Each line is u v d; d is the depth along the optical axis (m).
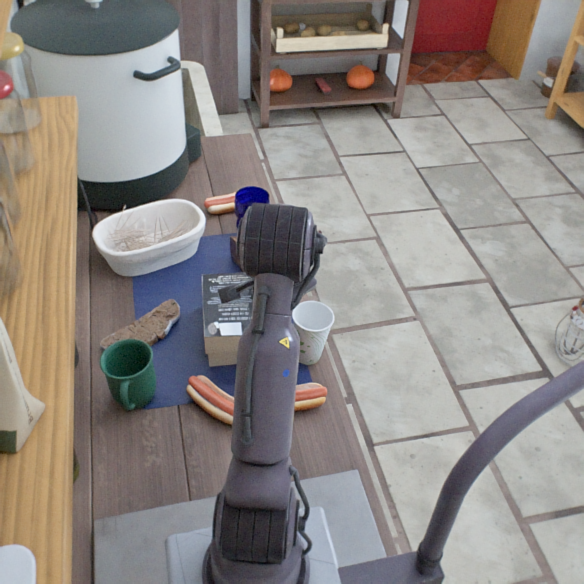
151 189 1.624
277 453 0.651
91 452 1.143
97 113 1.449
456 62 4.449
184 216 1.564
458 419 2.285
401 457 2.162
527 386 2.413
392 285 2.777
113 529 1.023
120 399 1.171
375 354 2.486
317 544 0.840
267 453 0.648
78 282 1.447
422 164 3.484
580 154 3.646
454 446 2.205
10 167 0.916
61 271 0.766
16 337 0.689
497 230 3.097
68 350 0.680
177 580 0.798
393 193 3.277
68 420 0.619
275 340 0.632
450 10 4.356
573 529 2.007
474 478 0.687
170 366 1.286
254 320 0.643
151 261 1.452
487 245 3.008
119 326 1.357
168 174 1.642
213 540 0.748
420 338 2.558
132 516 1.040
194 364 1.293
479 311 2.688
